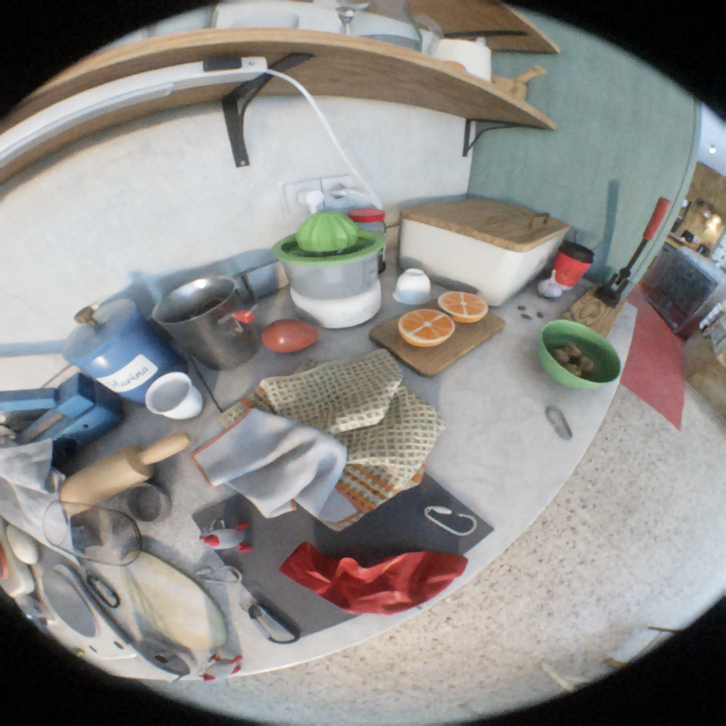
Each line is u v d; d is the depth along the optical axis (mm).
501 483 236
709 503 477
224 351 324
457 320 374
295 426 259
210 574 164
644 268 391
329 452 238
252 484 234
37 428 209
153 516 206
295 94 199
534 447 261
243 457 262
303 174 353
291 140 284
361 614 139
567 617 367
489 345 377
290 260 290
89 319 213
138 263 297
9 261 128
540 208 509
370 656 379
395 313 433
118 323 225
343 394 297
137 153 167
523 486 230
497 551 182
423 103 276
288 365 363
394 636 471
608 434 1038
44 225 144
